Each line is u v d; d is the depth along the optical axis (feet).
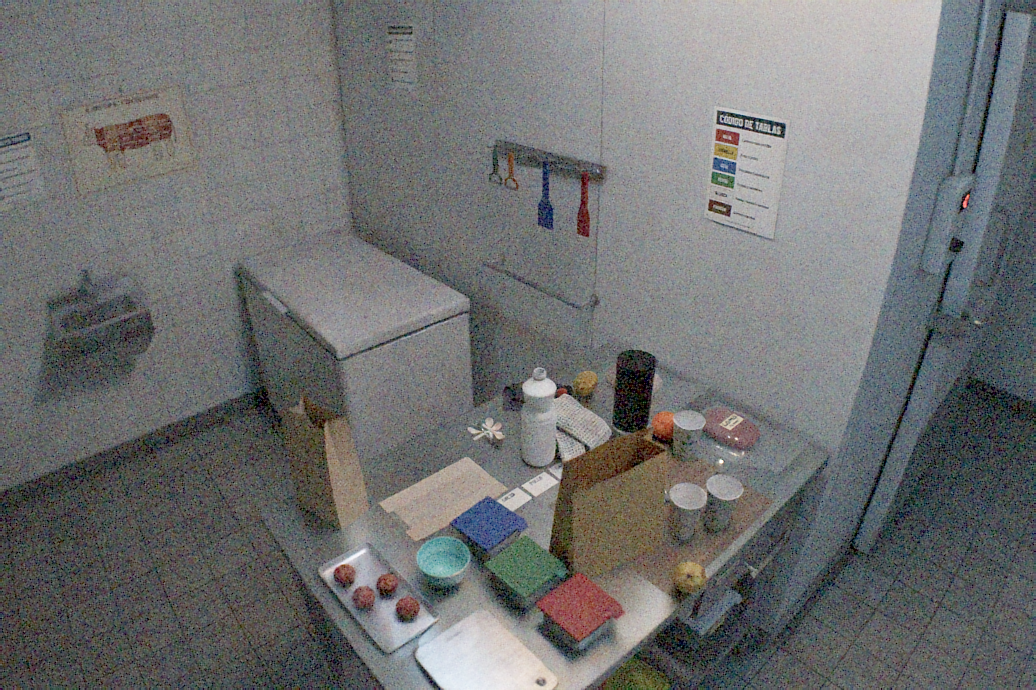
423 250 9.340
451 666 3.430
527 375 8.307
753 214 5.004
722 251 5.381
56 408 8.509
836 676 6.075
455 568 4.113
